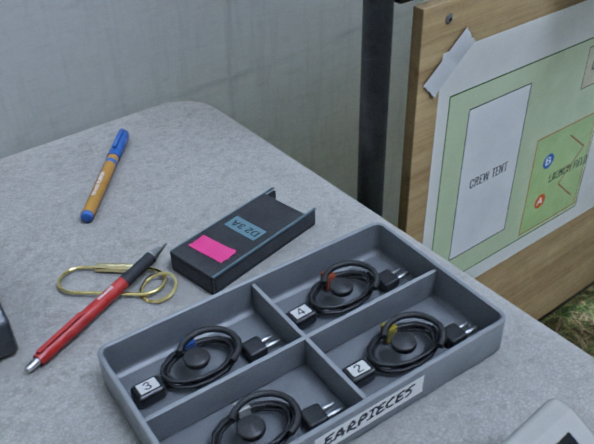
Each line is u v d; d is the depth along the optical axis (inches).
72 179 25.72
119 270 21.36
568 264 38.34
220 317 19.34
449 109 25.58
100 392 17.88
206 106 29.92
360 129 24.89
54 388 18.02
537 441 13.98
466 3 23.55
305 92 40.11
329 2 38.17
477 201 29.63
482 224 30.75
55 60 30.47
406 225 27.36
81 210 24.17
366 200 26.28
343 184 45.78
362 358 18.38
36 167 26.44
